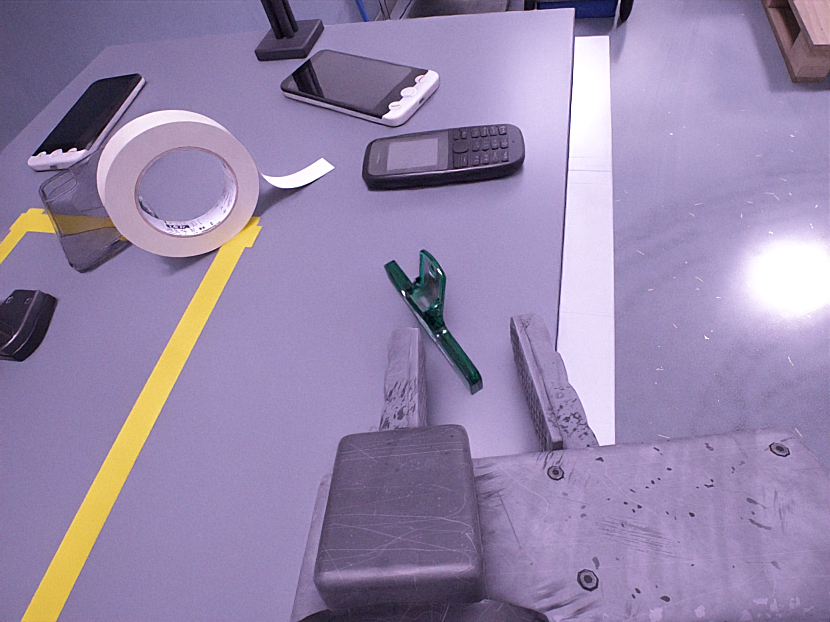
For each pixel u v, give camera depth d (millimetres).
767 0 1804
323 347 257
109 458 243
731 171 1394
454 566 74
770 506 93
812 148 1387
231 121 407
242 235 320
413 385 161
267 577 197
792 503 93
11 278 343
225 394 252
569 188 294
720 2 1911
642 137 1542
